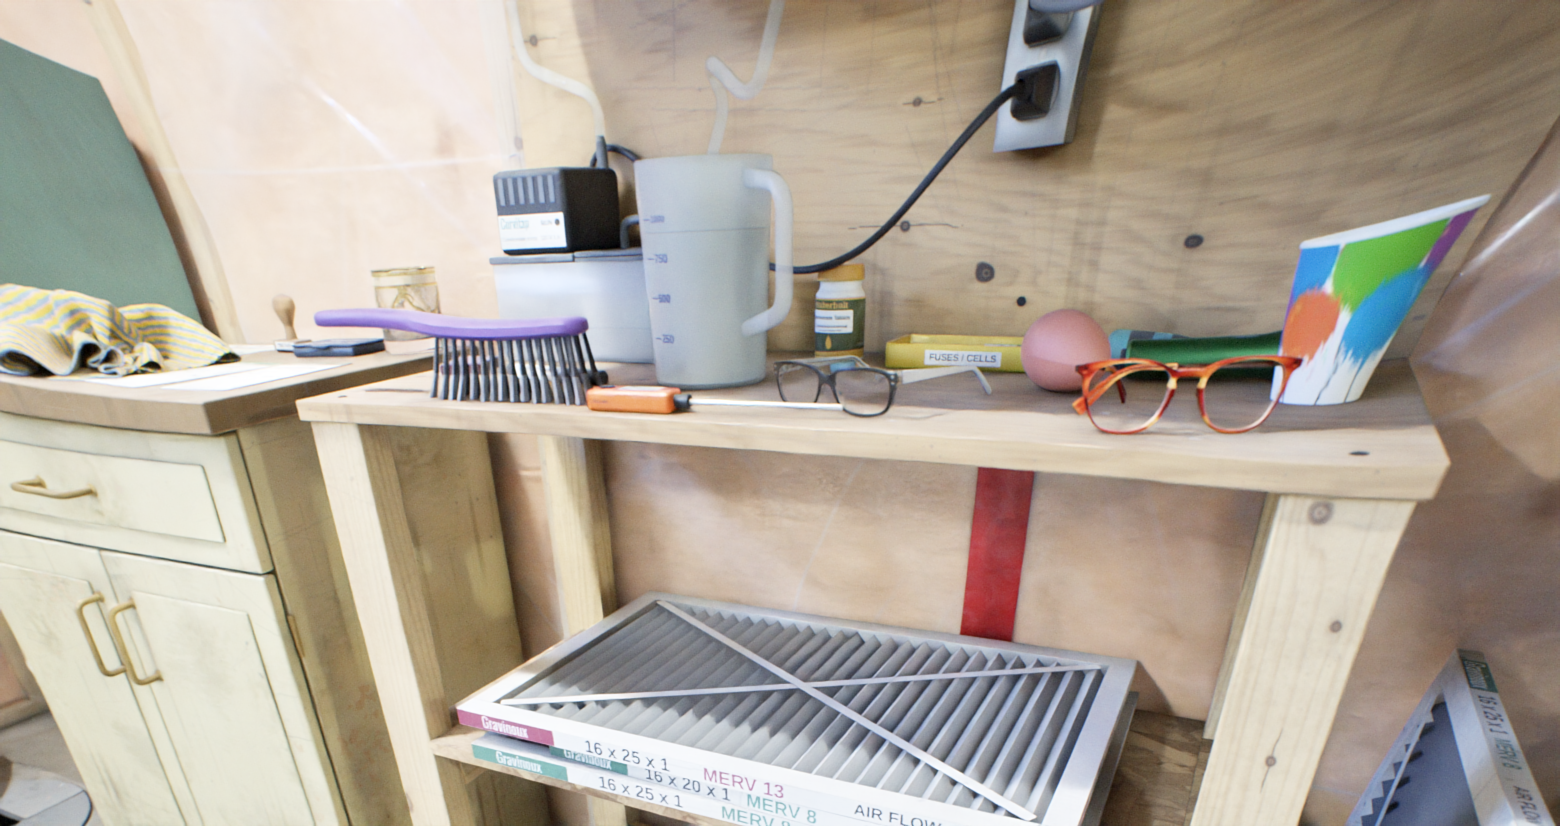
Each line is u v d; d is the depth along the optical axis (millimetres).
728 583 1215
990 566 1045
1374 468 511
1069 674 1003
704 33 907
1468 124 732
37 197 1230
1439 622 867
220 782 1283
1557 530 809
